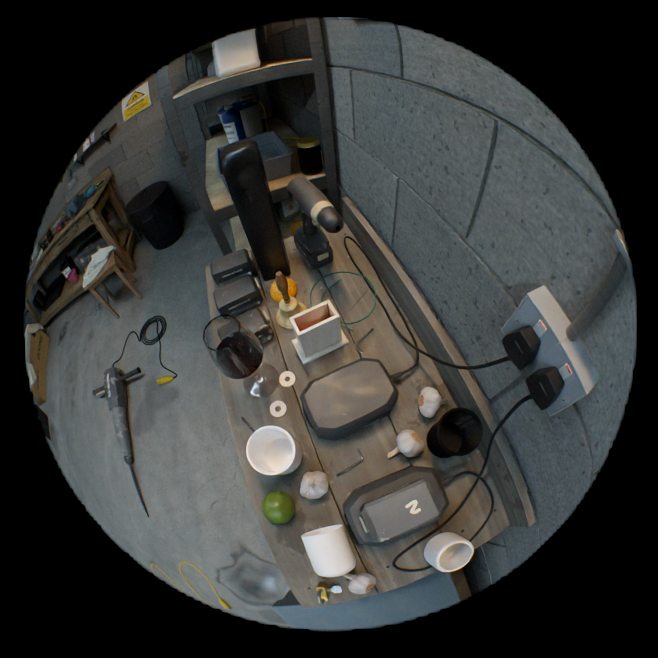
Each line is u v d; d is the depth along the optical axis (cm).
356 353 64.3
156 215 193.3
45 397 148.0
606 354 19.1
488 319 42.6
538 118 15.8
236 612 70.8
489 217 33.7
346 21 28.3
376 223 74.6
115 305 195.5
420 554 39.5
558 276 25.1
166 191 192.9
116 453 129.3
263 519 46.2
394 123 44.2
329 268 78.6
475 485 43.8
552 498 29.2
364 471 50.5
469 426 47.7
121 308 192.6
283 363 64.4
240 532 108.1
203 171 223.4
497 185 29.3
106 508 104.4
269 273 75.4
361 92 48.1
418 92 32.7
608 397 18.5
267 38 80.3
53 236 136.0
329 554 35.9
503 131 23.0
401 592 47.1
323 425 50.3
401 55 29.1
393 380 57.7
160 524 106.6
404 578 36.5
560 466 28.5
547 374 24.8
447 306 54.8
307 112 88.3
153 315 184.3
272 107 123.4
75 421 139.5
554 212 22.1
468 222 38.8
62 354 174.5
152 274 208.6
